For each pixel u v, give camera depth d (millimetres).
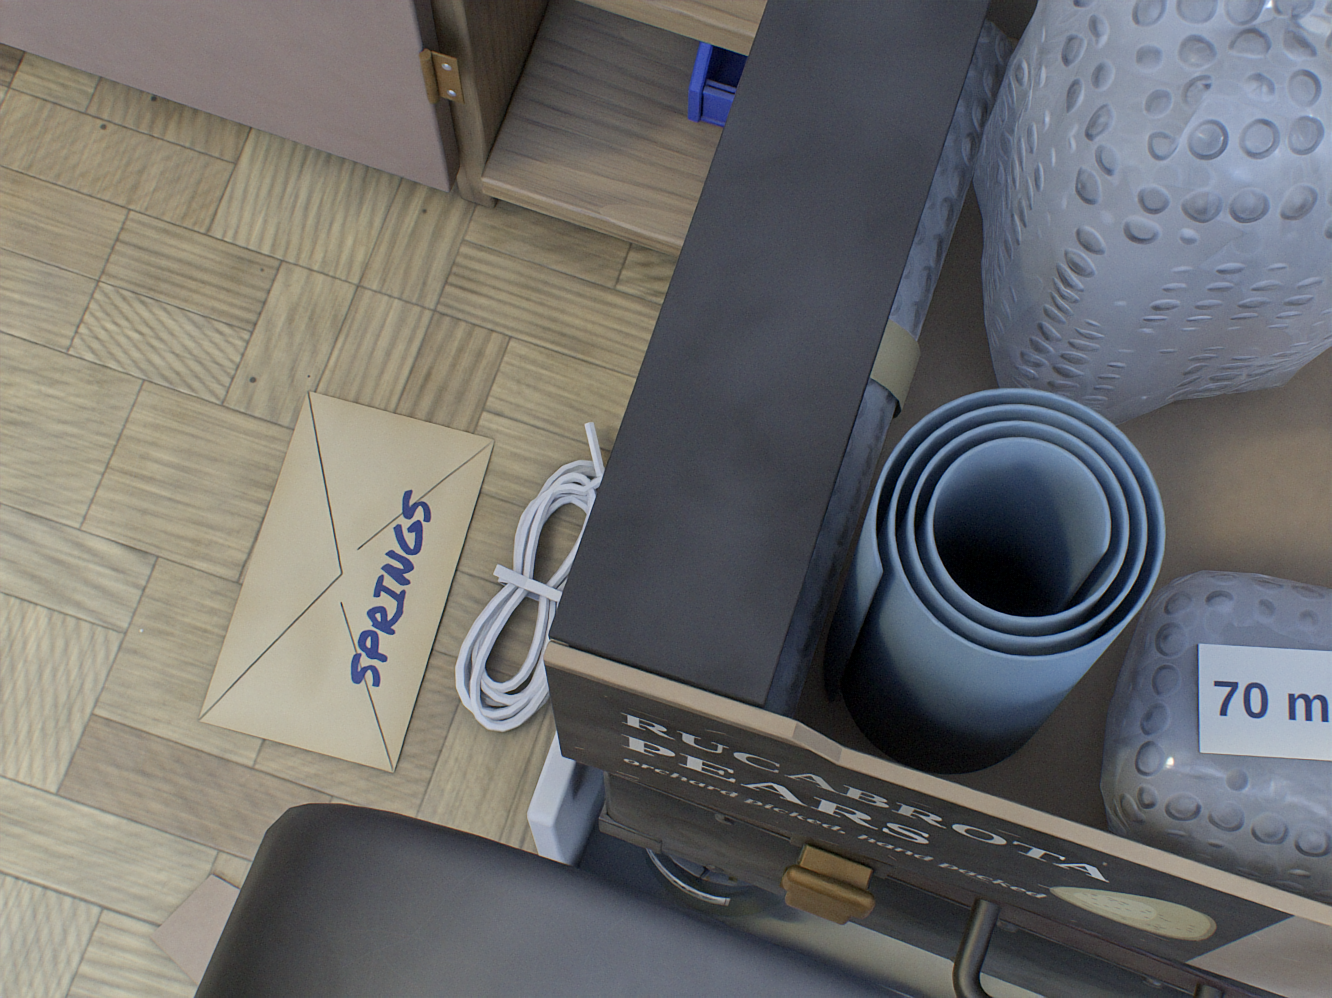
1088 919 656
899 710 628
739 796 652
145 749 1088
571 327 1146
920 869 669
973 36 604
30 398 1132
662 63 1118
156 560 1112
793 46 602
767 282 585
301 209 1160
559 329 1145
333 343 1142
